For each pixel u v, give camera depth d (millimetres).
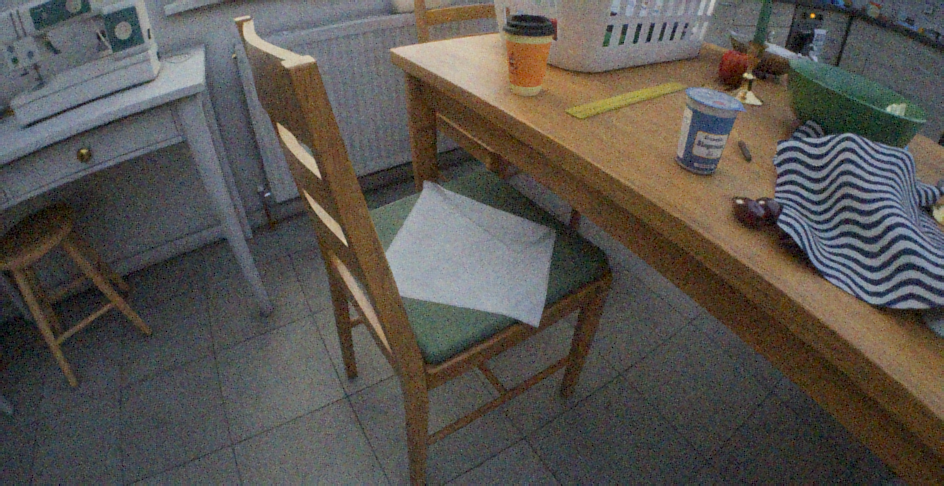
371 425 985
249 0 1166
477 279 721
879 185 335
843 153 380
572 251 780
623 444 940
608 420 994
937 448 203
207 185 940
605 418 999
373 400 1041
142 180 1260
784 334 361
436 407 1031
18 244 822
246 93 1250
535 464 911
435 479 881
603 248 1521
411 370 585
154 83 826
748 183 453
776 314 326
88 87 748
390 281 470
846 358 272
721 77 762
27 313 1121
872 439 286
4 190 643
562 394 1049
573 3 663
